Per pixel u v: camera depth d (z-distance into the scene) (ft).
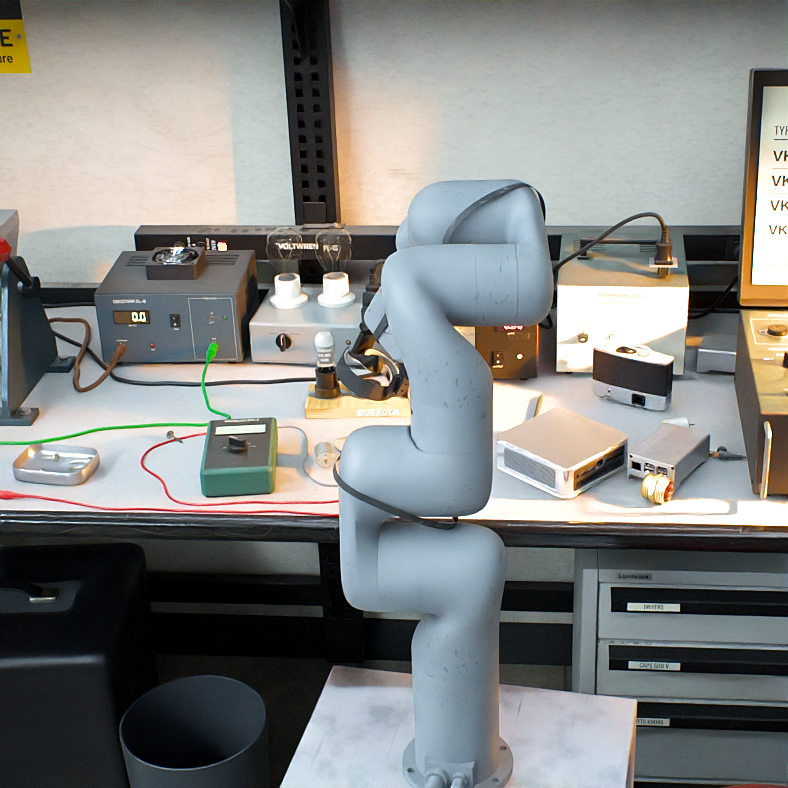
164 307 7.198
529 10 7.469
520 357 6.968
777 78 6.623
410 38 7.588
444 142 7.823
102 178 8.097
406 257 4.737
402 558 4.846
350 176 7.958
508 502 6.040
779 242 6.799
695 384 6.989
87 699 7.343
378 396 6.555
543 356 7.334
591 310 6.921
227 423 6.471
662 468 6.062
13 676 7.271
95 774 7.553
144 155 8.013
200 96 7.833
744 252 6.840
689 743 6.849
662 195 7.847
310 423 6.746
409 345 4.643
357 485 4.749
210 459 6.172
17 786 7.587
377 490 4.747
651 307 6.876
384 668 9.338
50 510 6.103
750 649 6.573
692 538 5.803
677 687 6.708
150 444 6.608
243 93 7.803
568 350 7.031
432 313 4.626
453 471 4.717
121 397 7.059
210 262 7.536
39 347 7.159
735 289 7.775
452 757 5.158
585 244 7.149
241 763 7.181
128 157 8.027
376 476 4.736
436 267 4.713
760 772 6.888
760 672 6.509
